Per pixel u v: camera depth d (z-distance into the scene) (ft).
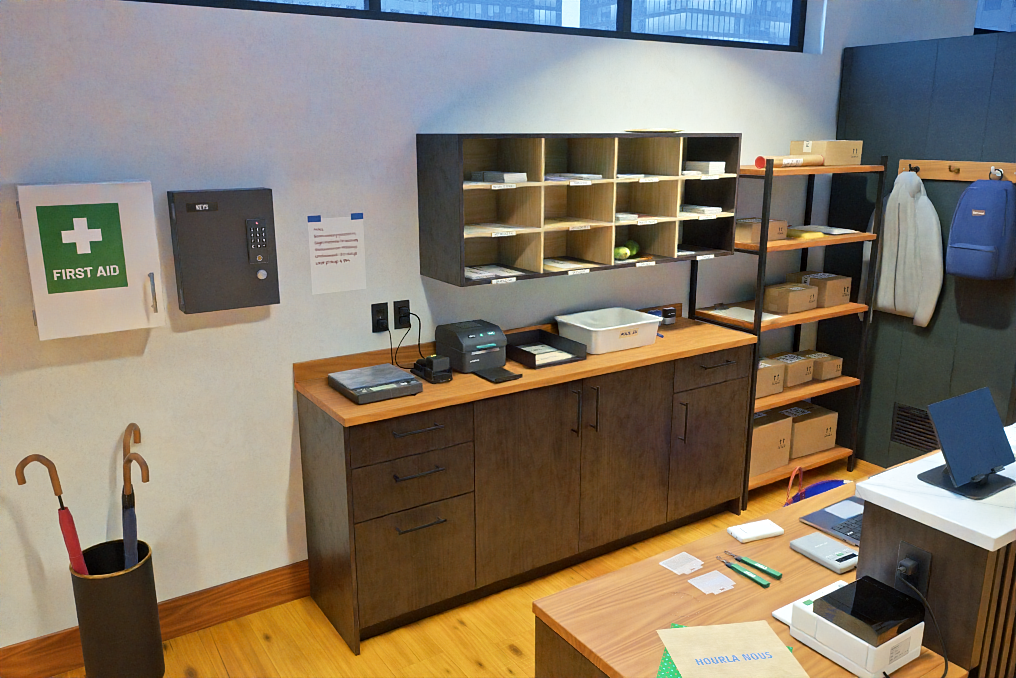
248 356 9.672
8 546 8.673
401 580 9.626
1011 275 12.289
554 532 10.820
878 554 5.905
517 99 10.964
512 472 10.213
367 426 8.952
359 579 9.304
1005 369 12.735
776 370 13.285
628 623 5.980
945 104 12.952
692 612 6.115
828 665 5.507
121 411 9.016
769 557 6.901
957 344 13.316
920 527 5.599
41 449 8.654
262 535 10.245
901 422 14.421
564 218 11.420
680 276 13.344
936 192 13.265
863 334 13.978
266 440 10.013
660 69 12.212
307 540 10.484
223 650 9.602
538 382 10.067
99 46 8.182
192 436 9.504
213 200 8.771
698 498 12.304
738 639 5.777
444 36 10.198
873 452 14.886
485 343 10.347
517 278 10.250
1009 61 12.086
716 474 12.420
